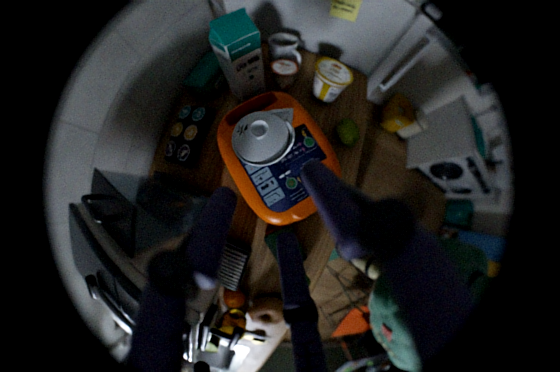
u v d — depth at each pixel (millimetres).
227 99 337
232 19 117
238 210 327
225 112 335
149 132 277
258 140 204
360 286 1212
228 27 124
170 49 193
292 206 265
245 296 319
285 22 258
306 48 354
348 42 268
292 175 267
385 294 224
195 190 281
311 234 329
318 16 210
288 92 341
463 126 467
